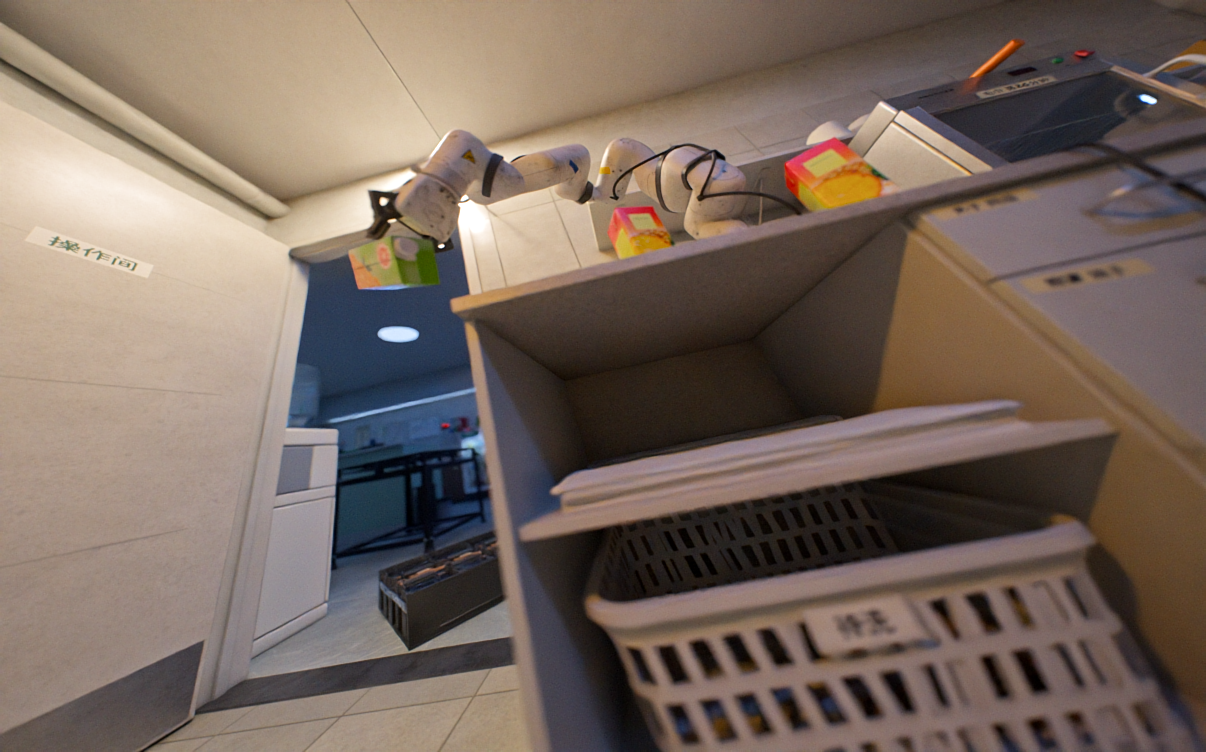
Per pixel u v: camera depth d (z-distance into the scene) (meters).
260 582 0.962
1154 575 0.298
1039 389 0.328
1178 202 0.337
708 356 0.917
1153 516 0.284
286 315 1.360
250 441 1.073
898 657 0.285
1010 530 0.368
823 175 0.472
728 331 0.774
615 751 0.354
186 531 0.824
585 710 0.324
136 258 0.940
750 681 0.292
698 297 0.526
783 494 0.648
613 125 1.510
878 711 0.333
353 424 5.528
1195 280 0.301
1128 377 0.276
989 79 0.658
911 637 0.281
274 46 1.119
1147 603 0.310
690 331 0.710
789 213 1.108
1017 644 0.279
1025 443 0.291
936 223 0.372
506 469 0.358
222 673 0.816
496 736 0.519
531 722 0.253
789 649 0.296
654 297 0.491
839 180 0.458
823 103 1.333
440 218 0.523
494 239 1.290
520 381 0.534
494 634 0.831
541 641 0.293
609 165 0.736
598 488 0.347
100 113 1.087
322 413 5.394
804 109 1.336
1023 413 0.349
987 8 1.445
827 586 0.296
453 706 0.605
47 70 0.970
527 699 0.260
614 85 1.460
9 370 0.676
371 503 2.884
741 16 1.301
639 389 0.906
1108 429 0.285
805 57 1.503
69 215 0.846
